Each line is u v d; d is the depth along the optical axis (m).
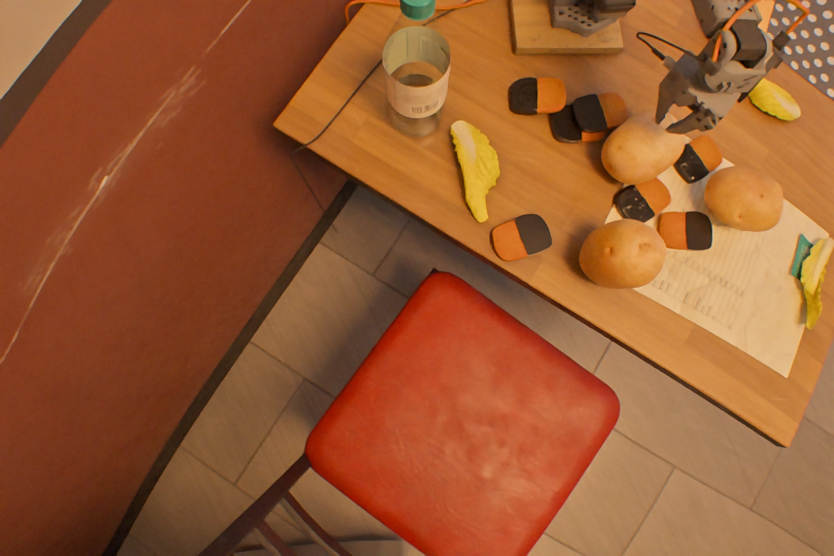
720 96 0.444
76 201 0.504
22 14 0.328
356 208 1.380
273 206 0.976
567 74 0.647
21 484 0.641
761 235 0.610
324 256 1.352
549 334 1.324
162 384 0.966
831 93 0.657
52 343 0.577
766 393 0.572
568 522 1.233
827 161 0.636
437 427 0.825
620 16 0.611
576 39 0.639
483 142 0.612
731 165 0.627
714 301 0.593
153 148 0.579
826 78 0.662
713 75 0.395
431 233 1.370
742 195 0.547
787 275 0.601
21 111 0.369
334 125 0.628
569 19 0.624
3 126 0.360
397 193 0.612
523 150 0.626
